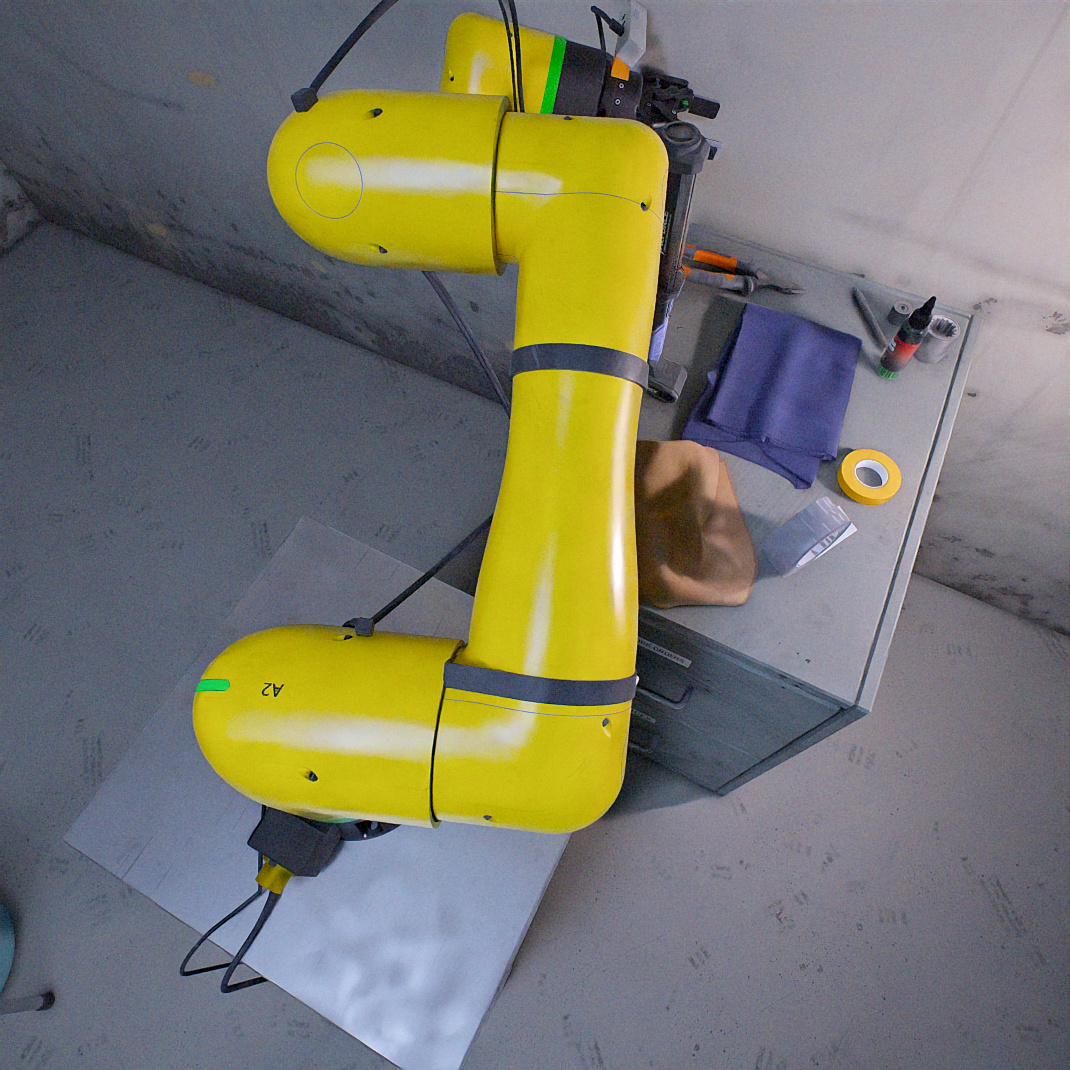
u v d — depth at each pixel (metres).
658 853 1.329
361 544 0.809
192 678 0.739
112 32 1.364
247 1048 1.196
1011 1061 1.172
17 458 1.763
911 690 1.464
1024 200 0.864
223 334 1.943
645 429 0.909
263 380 1.866
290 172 0.489
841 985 1.227
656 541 0.820
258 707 0.472
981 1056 1.176
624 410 0.494
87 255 2.097
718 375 0.931
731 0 0.836
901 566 0.816
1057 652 1.497
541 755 0.463
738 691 0.859
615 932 1.270
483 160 0.474
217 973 1.248
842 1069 1.172
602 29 0.854
